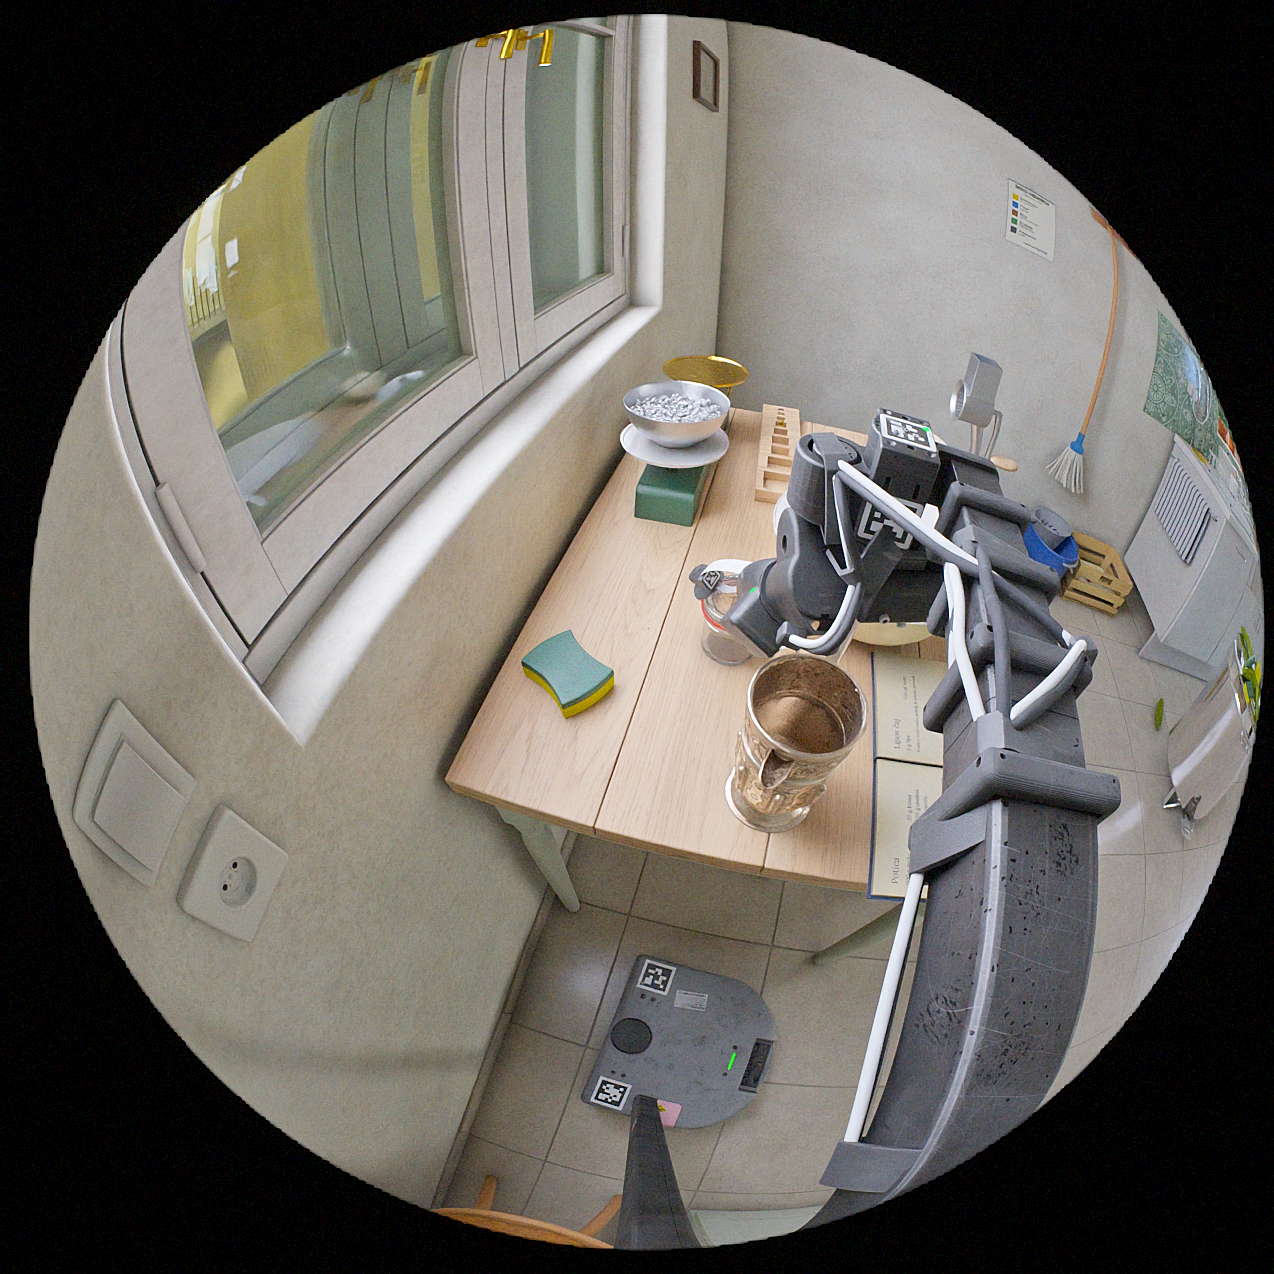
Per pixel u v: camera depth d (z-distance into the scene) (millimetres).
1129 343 1137
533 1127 745
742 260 1557
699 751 554
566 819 503
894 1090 96
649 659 635
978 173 970
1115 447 1493
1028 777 119
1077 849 109
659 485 785
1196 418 1076
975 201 1076
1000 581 178
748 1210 559
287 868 311
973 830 127
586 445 784
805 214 1361
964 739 162
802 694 465
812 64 821
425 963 548
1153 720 1383
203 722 232
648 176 779
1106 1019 675
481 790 519
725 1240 314
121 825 151
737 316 1727
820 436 275
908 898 141
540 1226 317
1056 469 1616
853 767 538
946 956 113
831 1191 567
